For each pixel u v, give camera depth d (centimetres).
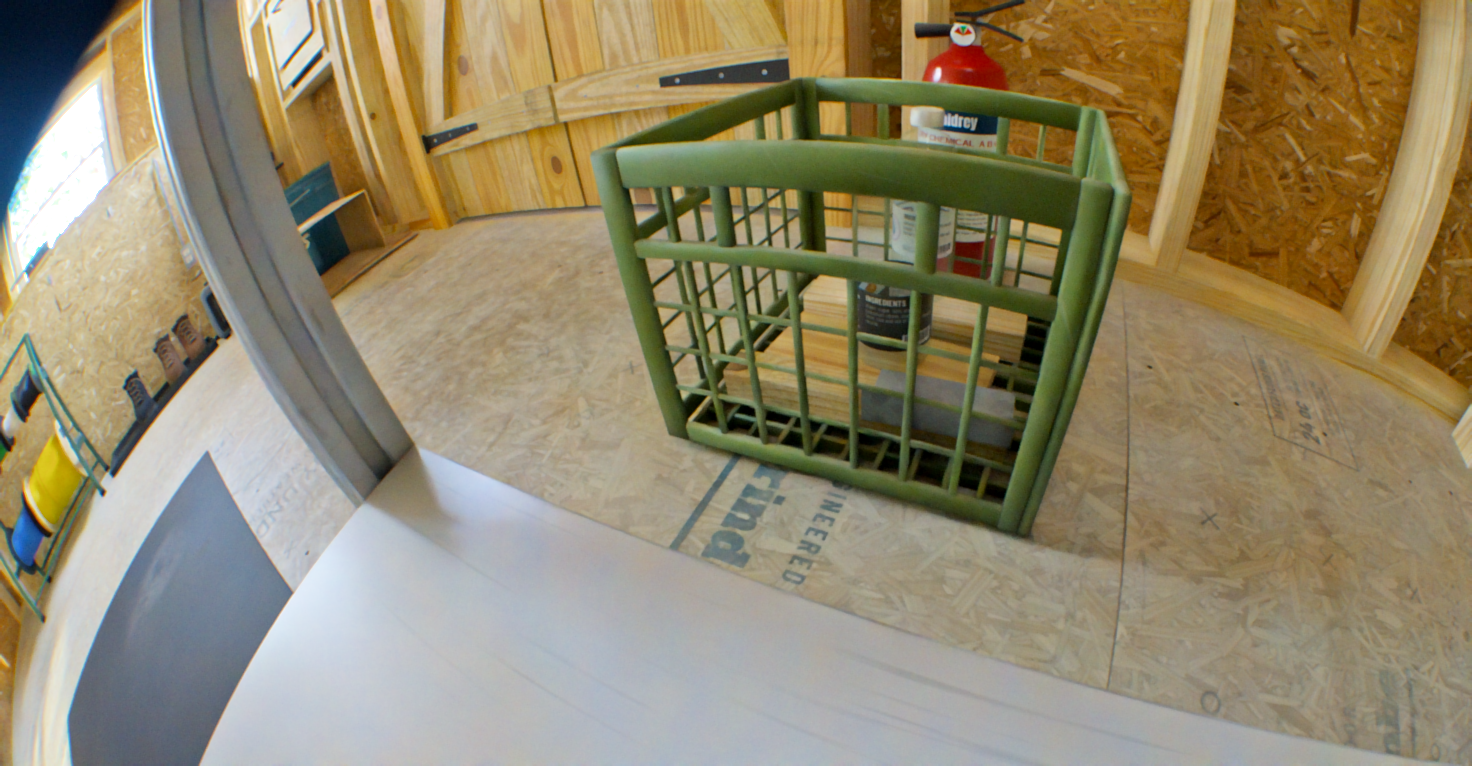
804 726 11.4
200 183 5.9
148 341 85.0
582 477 48.8
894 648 12.5
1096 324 26.2
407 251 109.3
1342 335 58.8
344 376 14.4
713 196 29.3
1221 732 10.3
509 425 54.7
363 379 15.3
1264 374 56.7
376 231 107.1
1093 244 23.0
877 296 44.4
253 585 40.5
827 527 43.9
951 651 12.4
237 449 60.2
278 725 10.4
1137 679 33.9
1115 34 52.5
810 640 12.8
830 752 11.0
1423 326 54.0
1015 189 22.7
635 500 46.6
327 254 112.0
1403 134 35.1
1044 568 40.4
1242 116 52.0
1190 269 67.7
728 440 46.7
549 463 50.3
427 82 80.4
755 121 44.5
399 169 111.4
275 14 52.5
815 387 46.8
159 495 55.7
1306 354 60.8
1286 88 44.2
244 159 7.1
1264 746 9.8
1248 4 37.4
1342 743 27.5
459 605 13.5
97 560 43.9
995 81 47.2
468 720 11.3
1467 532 37.7
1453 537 37.6
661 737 11.3
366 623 13.1
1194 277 65.9
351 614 13.2
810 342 54.6
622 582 14.0
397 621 13.1
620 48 70.5
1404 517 40.5
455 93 84.2
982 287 27.6
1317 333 59.5
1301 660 32.7
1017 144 73.8
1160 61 52.5
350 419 15.7
